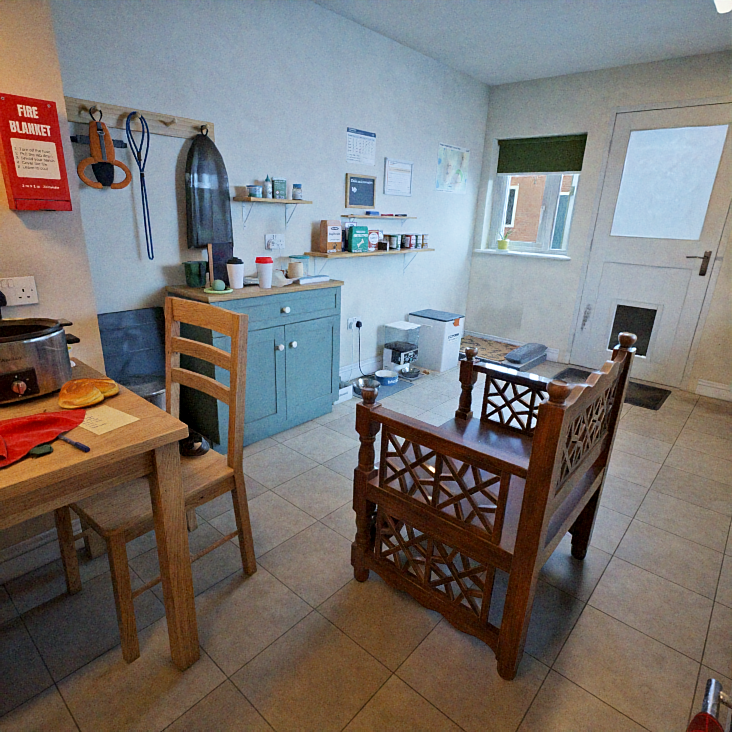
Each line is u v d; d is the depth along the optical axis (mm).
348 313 3469
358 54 2949
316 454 2520
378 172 3345
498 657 1317
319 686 1294
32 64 1341
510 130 4125
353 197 3197
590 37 2968
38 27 1332
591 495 1583
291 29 2558
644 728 1218
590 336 4072
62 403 1175
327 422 2904
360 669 1347
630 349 1537
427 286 4173
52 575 1642
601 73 3586
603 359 4033
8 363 1149
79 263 1554
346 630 1470
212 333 2178
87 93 1931
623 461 2568
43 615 1483
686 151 3374
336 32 2784
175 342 1616
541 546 1180
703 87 3215
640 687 1325
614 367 1423
